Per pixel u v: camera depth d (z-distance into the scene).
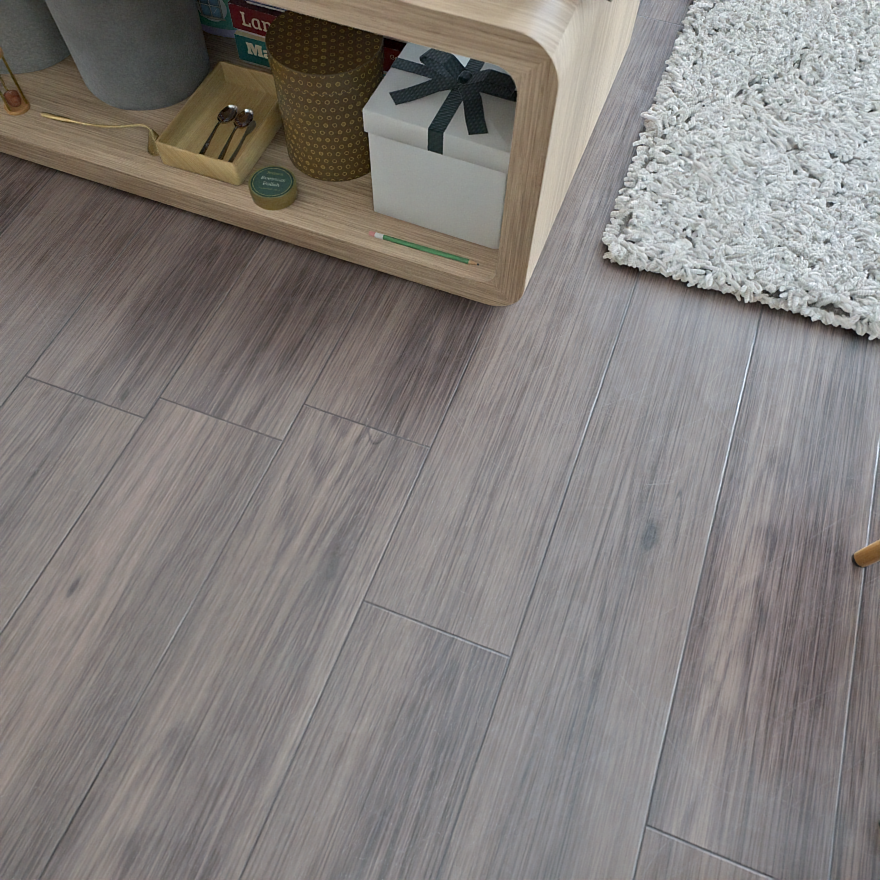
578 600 0.977
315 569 0.990
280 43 1.108
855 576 1.001
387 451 1.074
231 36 1.407
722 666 0.941
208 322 1.175
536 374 1.141
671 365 1.154
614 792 0.872
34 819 0.848
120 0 1.148
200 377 1.127
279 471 1.056
